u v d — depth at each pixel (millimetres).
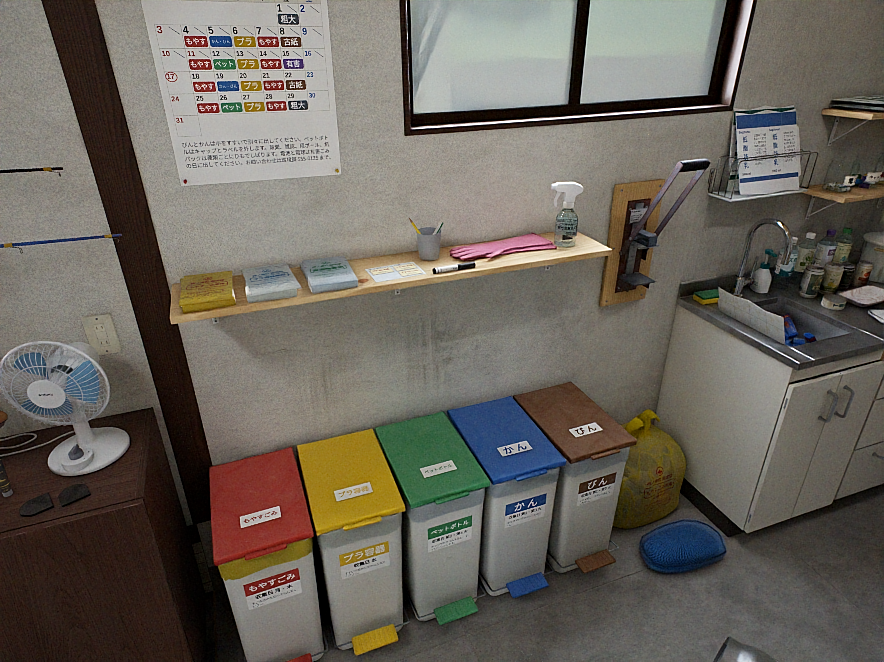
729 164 2093
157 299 1610
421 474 1810
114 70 1361
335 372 1919
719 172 2141
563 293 2123
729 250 2332
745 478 2178
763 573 2177
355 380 1961
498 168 1815
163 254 1570
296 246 1690
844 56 2117
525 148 1819
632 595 2093
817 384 1960
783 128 2120
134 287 1575
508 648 1919
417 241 1740
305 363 1865
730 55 1988
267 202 1608
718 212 2224
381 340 1930
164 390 1729
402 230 1788
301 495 1735
